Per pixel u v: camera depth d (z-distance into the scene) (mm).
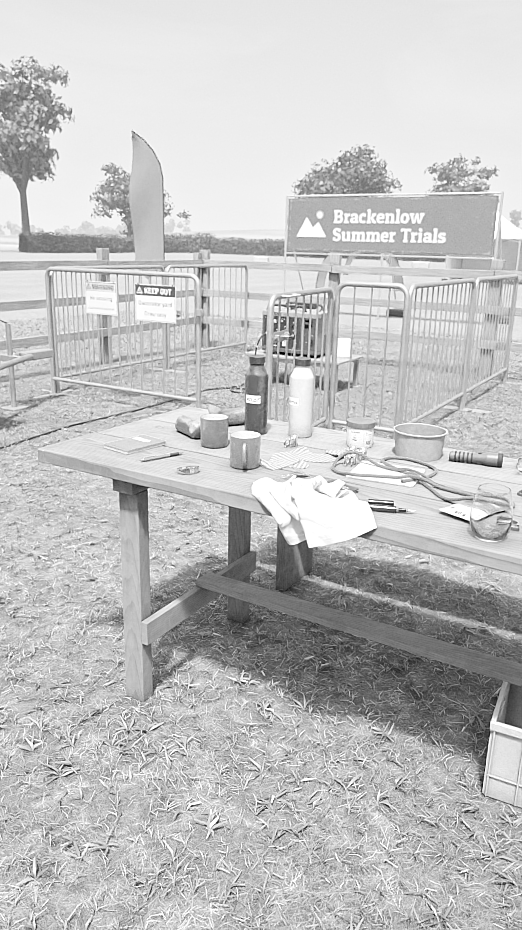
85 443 2060
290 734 1978
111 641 2419
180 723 2012
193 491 1738
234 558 2500
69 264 7208
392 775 1833
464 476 1840
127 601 2030
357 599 2744
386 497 1670
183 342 9840
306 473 1837
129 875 1524
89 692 2141
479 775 1840
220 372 7627
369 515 1525
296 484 1618
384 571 2996
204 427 2025
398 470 1843
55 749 1897
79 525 3405
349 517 1534
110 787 1769
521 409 6172
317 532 1544
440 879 1532
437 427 2039
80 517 3505
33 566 2964
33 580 2841
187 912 1432
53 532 3316
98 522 3448
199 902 1465
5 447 4649
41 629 2483
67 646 2383
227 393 6546
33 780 1786
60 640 2417
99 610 2621
